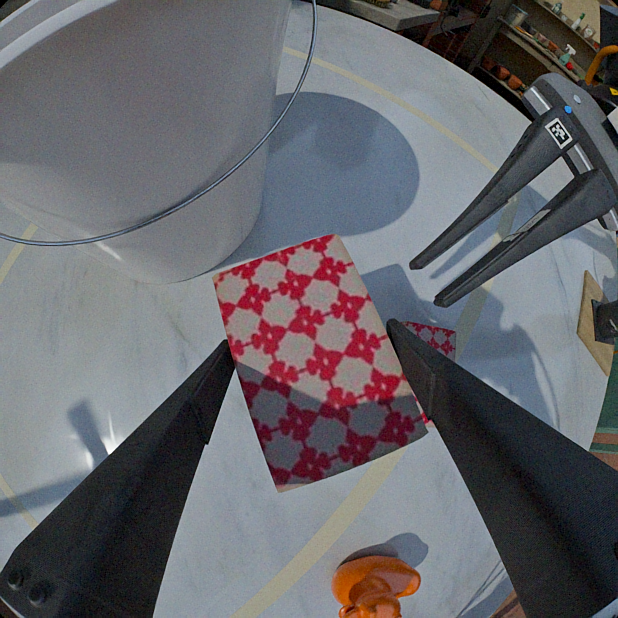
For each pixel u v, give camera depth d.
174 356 0.258
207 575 0.205
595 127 0.078
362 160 0.341
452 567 0.232
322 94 0.369
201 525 0.221
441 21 0.842
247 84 0.110
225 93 0.103
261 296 0.125
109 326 0.255
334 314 0.121
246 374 0.113
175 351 0.260
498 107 0.452
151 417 0.070
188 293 0.274
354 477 0.252
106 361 0.246
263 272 0.129
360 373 0.112
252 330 0.120
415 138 0.368
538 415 0.292
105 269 0.267
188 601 0.189
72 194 0.097
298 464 0.100
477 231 0.340
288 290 0.125
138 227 0.145
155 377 0.251
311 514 0.238
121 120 0.077
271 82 0.134
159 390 0.249
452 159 0.369
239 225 0.248
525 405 0.292
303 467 0.099
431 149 0.367
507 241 0.110
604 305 0.324
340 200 0.321
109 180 0.102
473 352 0.298
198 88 0.088
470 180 0.364
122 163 0.097
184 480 0.065
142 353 0.254
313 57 0.398
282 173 0.320
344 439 0.103
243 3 0.062
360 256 0.306
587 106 0.076
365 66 0.410
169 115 0.091
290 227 0.304
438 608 0.213
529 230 0.101
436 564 0.232
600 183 0.085
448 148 0.375
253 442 0.250
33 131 0.054
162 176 0.122
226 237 0.243
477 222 0.104
